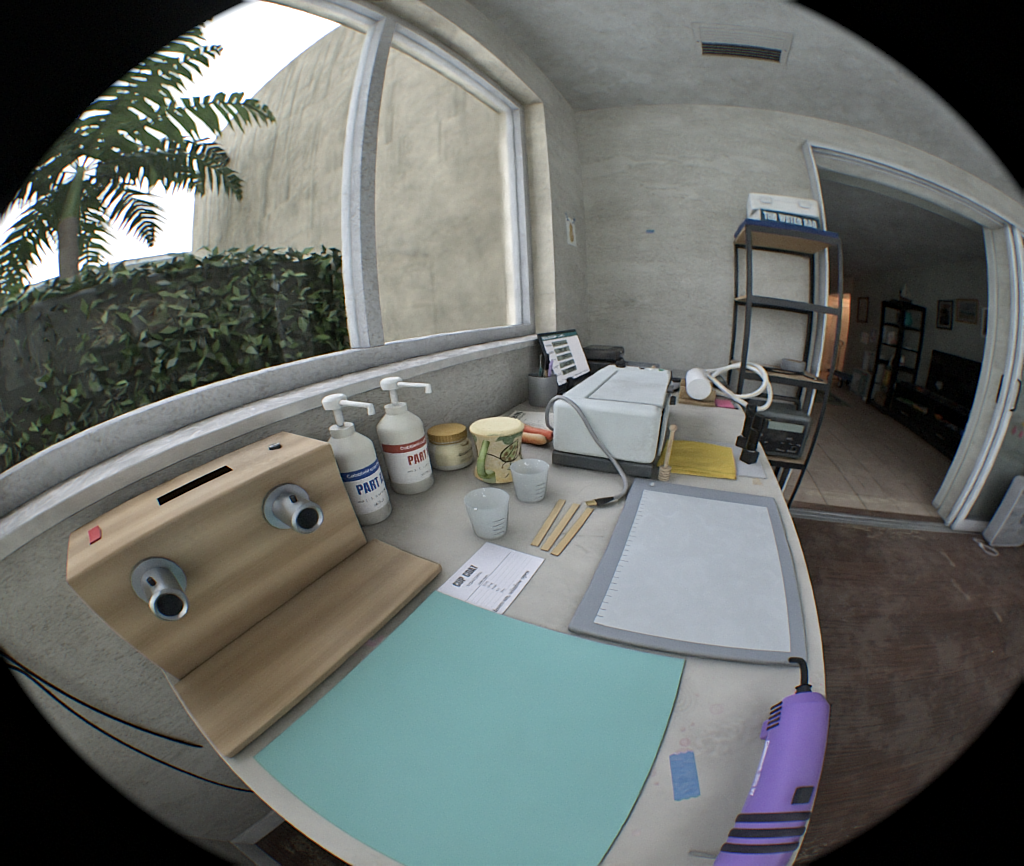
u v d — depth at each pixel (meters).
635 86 0.708
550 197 0.960
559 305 1.188
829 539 1.150
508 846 0.063
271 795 0.067
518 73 0.555
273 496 0.255
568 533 0.408
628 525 0.405
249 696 0.148
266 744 0.115
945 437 1.651
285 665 0.191
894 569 0.830
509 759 0.140
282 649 0.207
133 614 0.118
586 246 1.381
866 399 3.372
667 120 0.874
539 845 0.064
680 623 0.249
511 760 0.140
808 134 0.599
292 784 0.085
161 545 0.156
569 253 1.201
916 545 0.898
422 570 0.330
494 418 0.566
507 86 0.622
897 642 0.506
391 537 0.406
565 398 0.534
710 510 0.418
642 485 0.498
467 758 0.140
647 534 0.384
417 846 0.056
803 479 1.703
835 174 0.817
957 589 0.527
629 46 0.422
